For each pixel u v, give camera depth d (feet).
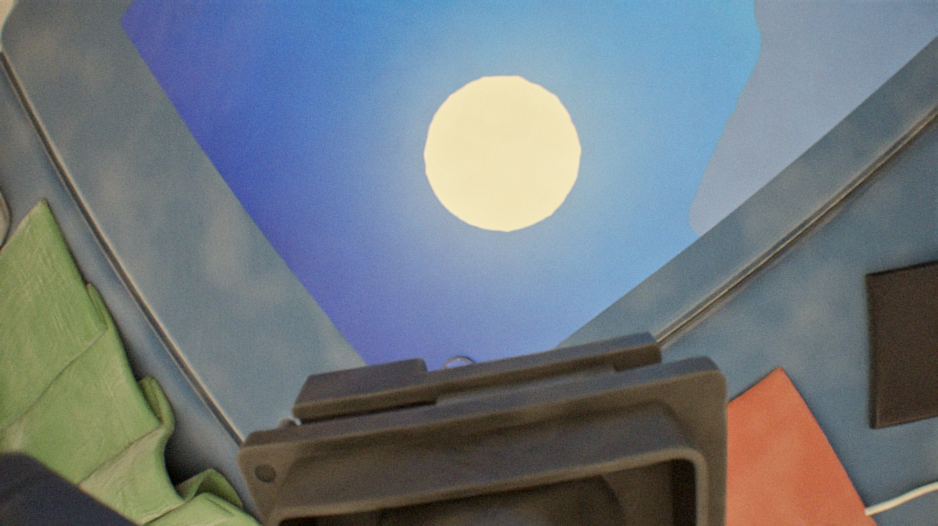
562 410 0.393
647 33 1.249
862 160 1.170
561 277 1.369
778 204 1.227
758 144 1.220
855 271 1.198
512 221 1.381
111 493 1.633
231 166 1.552
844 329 1.219
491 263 1.406
